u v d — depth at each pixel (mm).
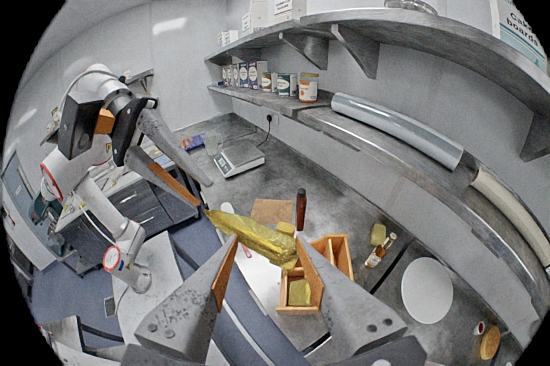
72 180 107
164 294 472
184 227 1752
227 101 1866
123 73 789
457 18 132
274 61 964
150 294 452
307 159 1098
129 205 1107
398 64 420
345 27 320
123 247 412
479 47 79
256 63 831
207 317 57
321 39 567
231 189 958
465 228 397
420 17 134
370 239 700
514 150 163
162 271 549
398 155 345
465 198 230
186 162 161
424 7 139
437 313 311
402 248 716
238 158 1064
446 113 359
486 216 184
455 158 271
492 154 250
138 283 429
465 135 326
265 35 514
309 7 538
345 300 65
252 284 555
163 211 1401
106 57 605
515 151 160
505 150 198
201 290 67
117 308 334
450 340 241
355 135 417
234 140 1458
